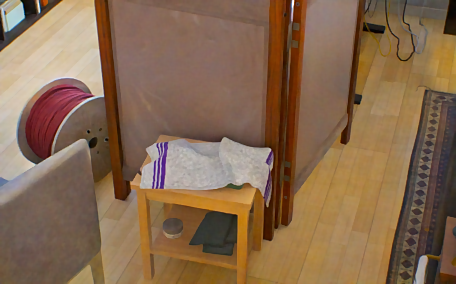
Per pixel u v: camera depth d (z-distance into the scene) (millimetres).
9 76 3897
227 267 2576
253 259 2801
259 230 2770
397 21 4453
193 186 2435
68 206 2166
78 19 4449
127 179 2997
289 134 2702
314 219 2988
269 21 2362
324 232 2926
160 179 2459
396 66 4008
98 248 2384
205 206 2451
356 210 3035
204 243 2618
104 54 2689
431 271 2107
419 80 3888
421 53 4129
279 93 2505
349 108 3292
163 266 2768
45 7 4493
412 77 3913
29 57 4065
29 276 2107
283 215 2924
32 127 3030
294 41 2489
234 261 2577
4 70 3947
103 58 2701
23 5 4405
